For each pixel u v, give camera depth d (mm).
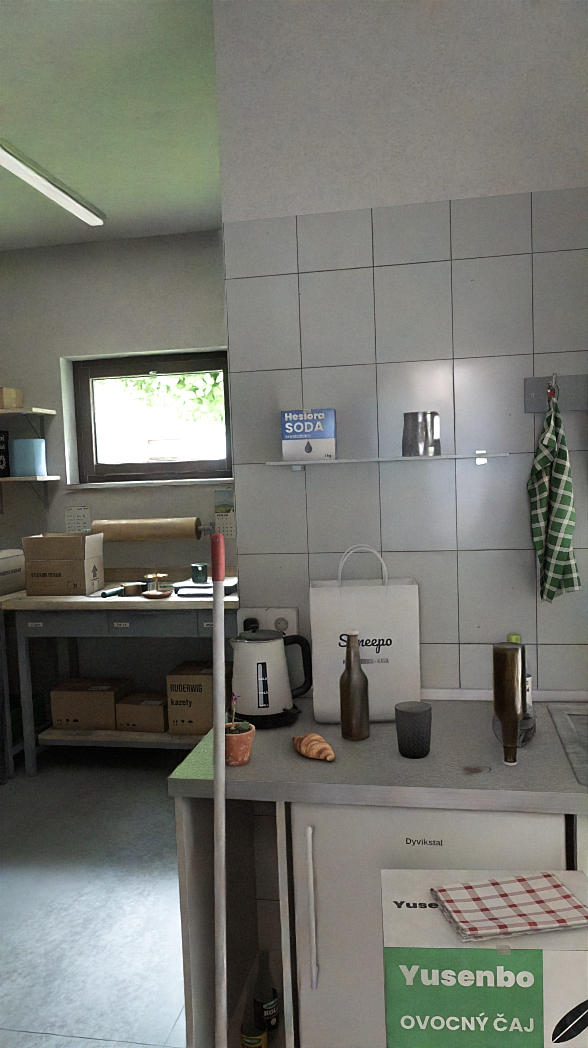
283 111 2108
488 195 2030
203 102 2749
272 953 2295
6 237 4181
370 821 1614
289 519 2191
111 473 4537
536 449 2054
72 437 4536
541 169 2001
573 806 1508
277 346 2157
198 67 2512
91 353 4371
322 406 2148
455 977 1219
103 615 3822
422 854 1599
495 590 2103
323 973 1661
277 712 1967
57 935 2599
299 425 2039
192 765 1725
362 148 2079
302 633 2212
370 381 2118
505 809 1533
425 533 2125
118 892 2855
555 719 1931
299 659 2220
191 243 4214
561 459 1960
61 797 3730
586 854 1526
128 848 3191
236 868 2101
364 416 2129
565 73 1972
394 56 2044
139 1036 2115
